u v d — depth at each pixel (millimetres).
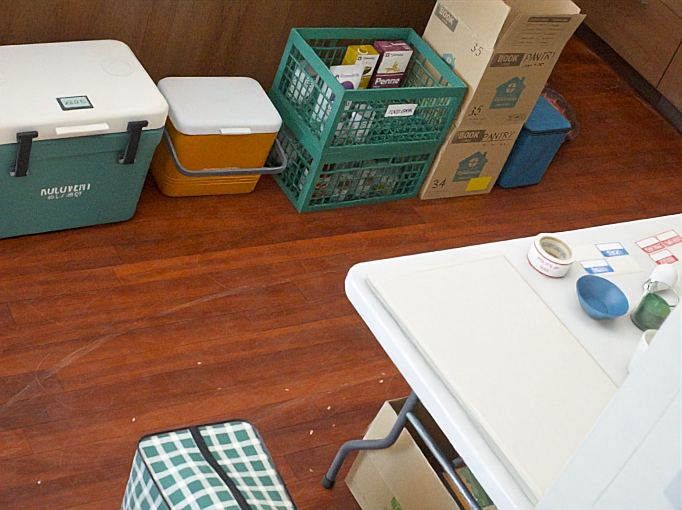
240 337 3076
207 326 3066
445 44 3656
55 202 3050
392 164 3666
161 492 2118
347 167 3650
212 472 2169
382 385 3113
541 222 4006
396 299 2196
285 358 3071
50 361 2783
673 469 1496
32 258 3038
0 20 3119
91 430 2663
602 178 4398
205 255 3285
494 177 3982
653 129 4895
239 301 3184
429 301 2224
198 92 3382
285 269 3355
